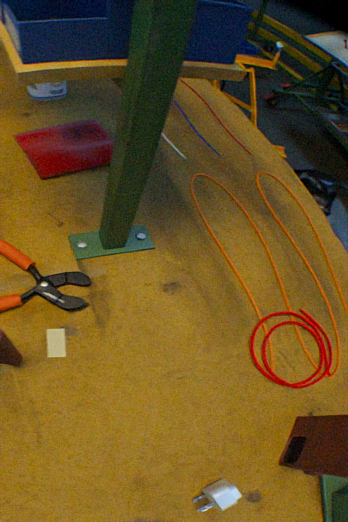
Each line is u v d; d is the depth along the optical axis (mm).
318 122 1814
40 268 495
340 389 433
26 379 447
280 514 377
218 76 228
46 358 456
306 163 1660
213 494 362
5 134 583
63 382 446
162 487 400
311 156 1683
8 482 405
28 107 611
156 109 239
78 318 472
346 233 1506
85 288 485
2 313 475
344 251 505
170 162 558
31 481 405
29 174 549
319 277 489
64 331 466
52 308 476
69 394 441
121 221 423
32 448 419
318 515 370
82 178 545
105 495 398
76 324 469
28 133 575
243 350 455
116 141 303
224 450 413
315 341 457
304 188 547
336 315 469
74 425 428
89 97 621
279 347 455
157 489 399
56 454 417
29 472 409
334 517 352
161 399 437
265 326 465
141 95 222
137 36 172
